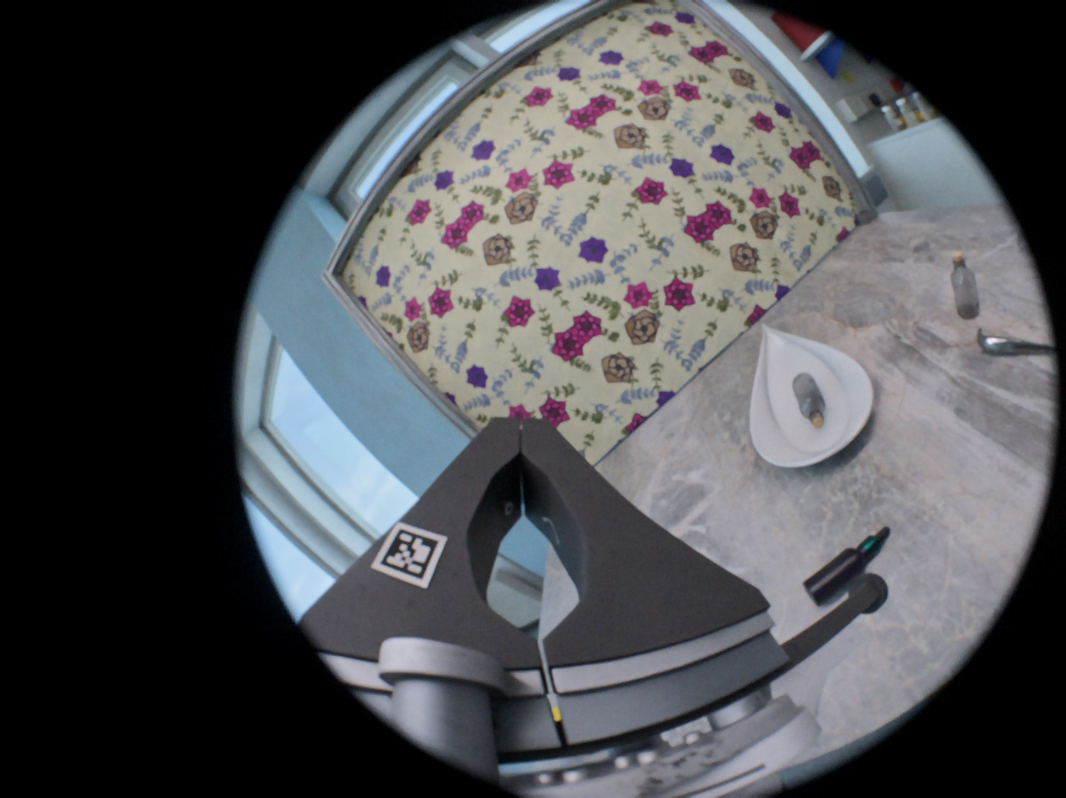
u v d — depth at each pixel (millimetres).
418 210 503
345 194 678
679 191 601
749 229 652
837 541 250
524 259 617
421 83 560
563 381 746
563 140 508
